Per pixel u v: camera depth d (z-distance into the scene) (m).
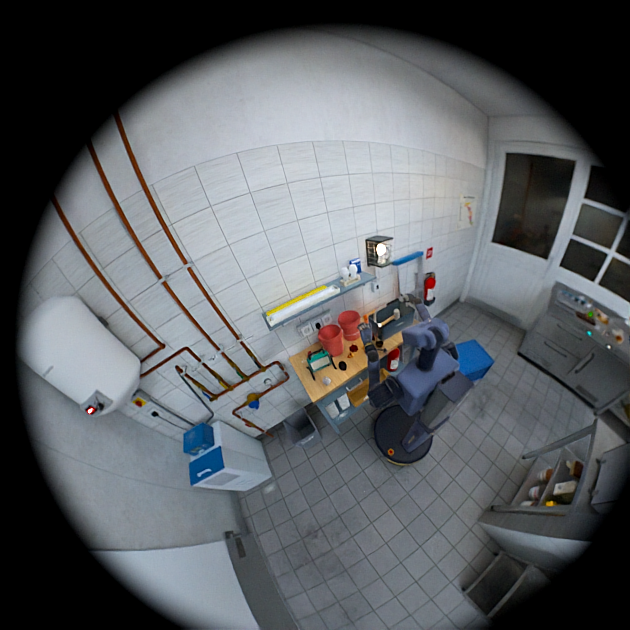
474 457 1.208
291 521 1.121
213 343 0.867
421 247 1.484
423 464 1.295
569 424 1.010
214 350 0.950
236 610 0.360
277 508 1.209
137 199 0.370
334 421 1.551
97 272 0.365
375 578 0.724
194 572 0.409
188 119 0.294
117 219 0.356
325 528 1.060
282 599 0.630
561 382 1.313
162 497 0.648
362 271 1.190
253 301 0.940
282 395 1.536
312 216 0.849
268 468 1.458
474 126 0.880
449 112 0.718
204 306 0.792
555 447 0.718
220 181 0.529
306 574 0.792
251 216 0.692
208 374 1.003
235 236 0.705
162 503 0.619
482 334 2.191
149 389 0.788
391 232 1.200
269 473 1.409
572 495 0.376
